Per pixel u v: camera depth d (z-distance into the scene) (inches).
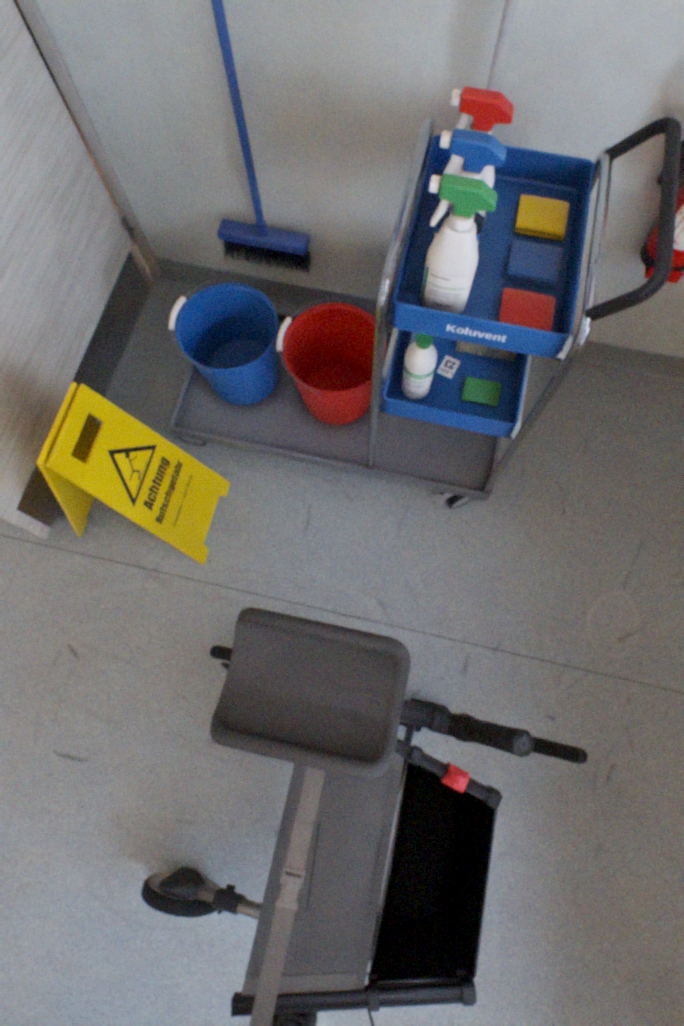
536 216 42.32
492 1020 53.71
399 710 29.03
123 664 63.79
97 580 66.75
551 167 42.96
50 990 54.42
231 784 59.99
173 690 62.93
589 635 64.81
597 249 37.33
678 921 56.19
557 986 54.54
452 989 34.56
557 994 54.34
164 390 74.59
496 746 26.23
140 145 59.59
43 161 54.17
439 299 39.03
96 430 59.45
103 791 59.78
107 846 58.19
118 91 54.24
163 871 57.50
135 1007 54.01
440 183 31.45
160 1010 53.93
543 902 56.69
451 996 34.47
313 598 66.11
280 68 48.68
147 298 79.08
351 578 66.84
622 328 68.99
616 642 64.57
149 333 77.31
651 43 40.95
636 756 60.86
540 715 62.14
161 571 67.09
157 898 50.32
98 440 50.30
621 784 60.02
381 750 27.85
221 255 72.98
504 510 69.47
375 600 66.04
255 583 66.65
